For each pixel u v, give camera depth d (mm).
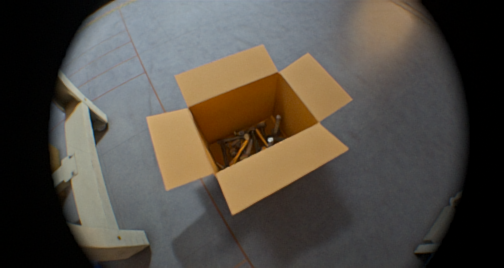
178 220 638
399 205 662
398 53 1076
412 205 660
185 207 659
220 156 745
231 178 426
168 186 396
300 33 1130
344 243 607
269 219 645
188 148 460
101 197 480
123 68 991
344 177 715
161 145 444
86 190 483
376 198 676
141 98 888
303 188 695
